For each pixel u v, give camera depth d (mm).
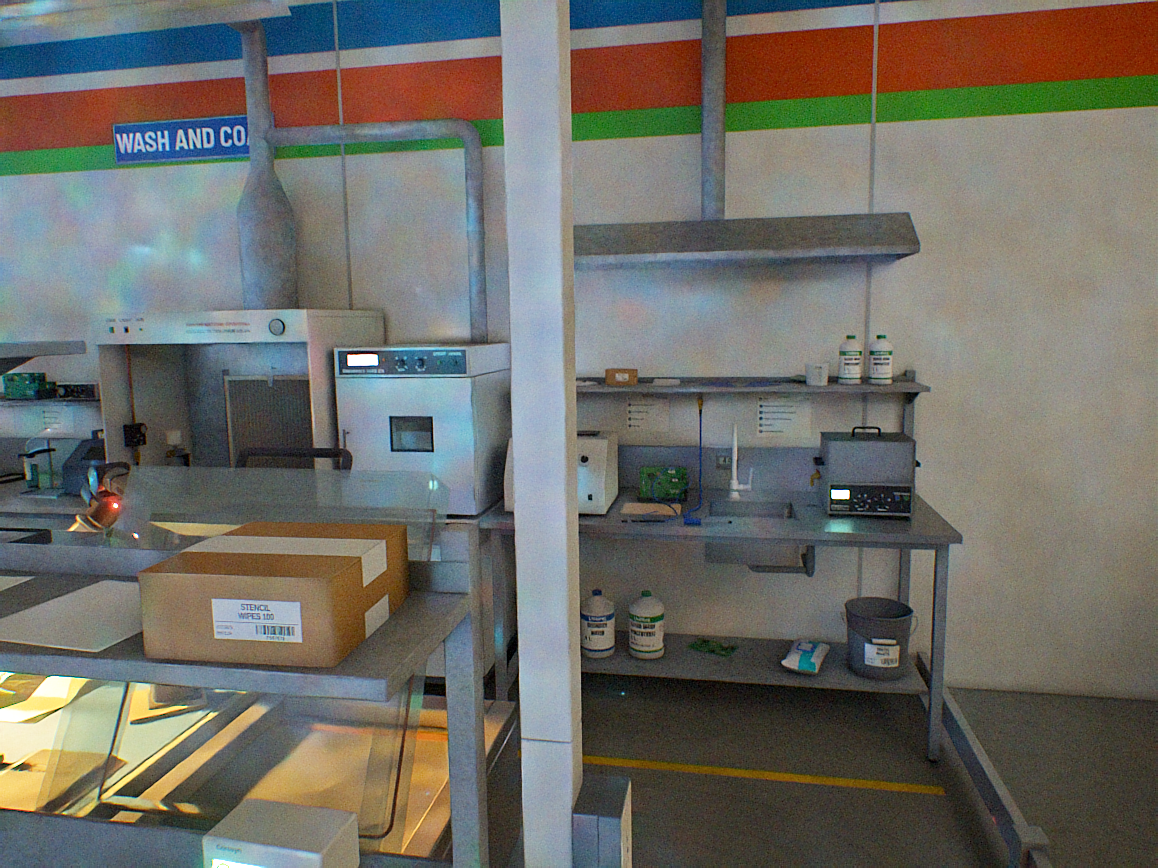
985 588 3525
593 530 3071
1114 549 3405
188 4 2607
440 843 1160
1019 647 3531
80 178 4104
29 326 4277
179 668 605
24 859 925
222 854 702
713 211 3389
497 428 3564
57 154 4109
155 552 813
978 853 2486
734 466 3475
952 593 3555
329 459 3356
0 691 1713
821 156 3420
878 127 3363
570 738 805
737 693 3580
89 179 4095
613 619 3527
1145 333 3275
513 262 751
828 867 2433
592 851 806
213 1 2586
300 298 3960
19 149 4147
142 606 614
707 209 3396
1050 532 3444
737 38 3421
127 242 4101
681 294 3608
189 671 603
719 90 3327
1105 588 3432
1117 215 3239
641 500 3466
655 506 3331
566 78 751
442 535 756
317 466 3259
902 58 3311
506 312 3772
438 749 1469
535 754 814
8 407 4369
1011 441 3426
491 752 1406
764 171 3472
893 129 3353
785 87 3410
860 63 3343
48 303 4236
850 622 3302
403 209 3801
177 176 4000
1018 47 3226
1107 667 3472
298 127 3641
